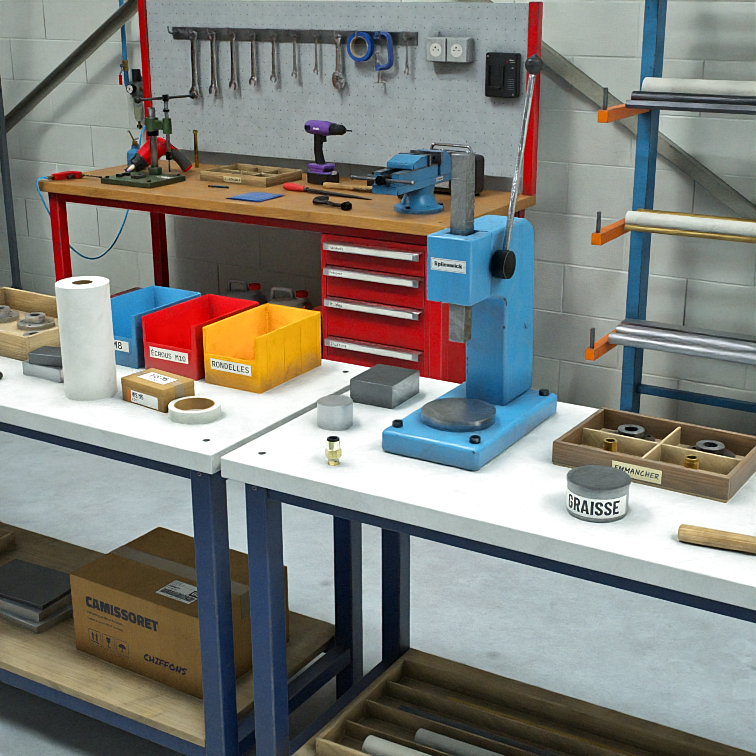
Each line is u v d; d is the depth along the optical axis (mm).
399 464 2205
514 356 2360
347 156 5009
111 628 2773
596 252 4785
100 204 4902
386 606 2814
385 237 4247
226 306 2861
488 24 4533
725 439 2231
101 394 2545
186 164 5196
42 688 2773
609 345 4287
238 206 4499
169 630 2663
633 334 4254
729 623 3368
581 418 2429
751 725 2911
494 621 3383
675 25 4390
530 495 2072
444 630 3338
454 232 2173
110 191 4807
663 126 4512
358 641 2925
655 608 3449
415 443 2215
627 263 4731
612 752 2412
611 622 3376
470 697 2663
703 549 1875
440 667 2788
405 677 2740
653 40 4180
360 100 4905
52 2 5882
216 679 2456
